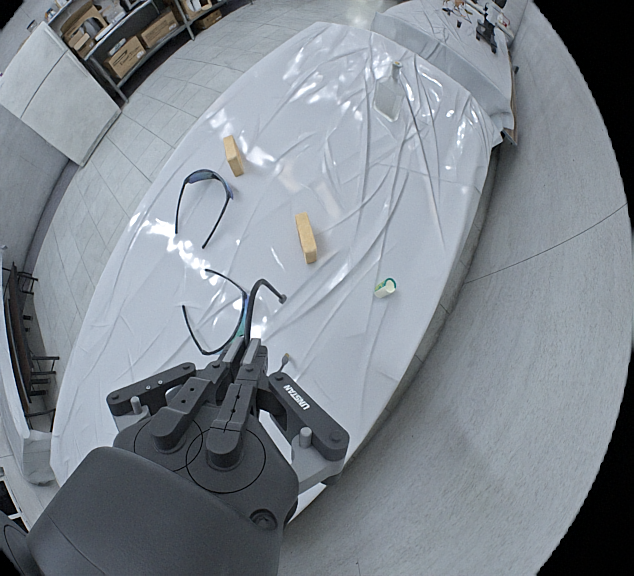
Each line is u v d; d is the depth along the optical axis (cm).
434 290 40.6
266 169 51.6
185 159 55.8
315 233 47.7
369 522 56.1
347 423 40.6
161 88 172.1
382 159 47.7
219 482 6.2
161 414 7.9
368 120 49.6
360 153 48.7
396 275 43.8
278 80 56.1
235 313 47.9
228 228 50.9
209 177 53.2
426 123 47.2
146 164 154.2
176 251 52.3
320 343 44.5
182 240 52.5
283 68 56.5
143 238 54.6
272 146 52.4
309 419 9.1
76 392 52.3
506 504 16.5
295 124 52.5
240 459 7.1
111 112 165.2
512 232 69.1
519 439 25.1
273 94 55.4
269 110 54.5
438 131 46.4
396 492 57.9
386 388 39.9
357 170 48.2
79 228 161.6
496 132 45.2
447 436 55.1
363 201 46.9
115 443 6.7
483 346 62.9
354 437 39.6
